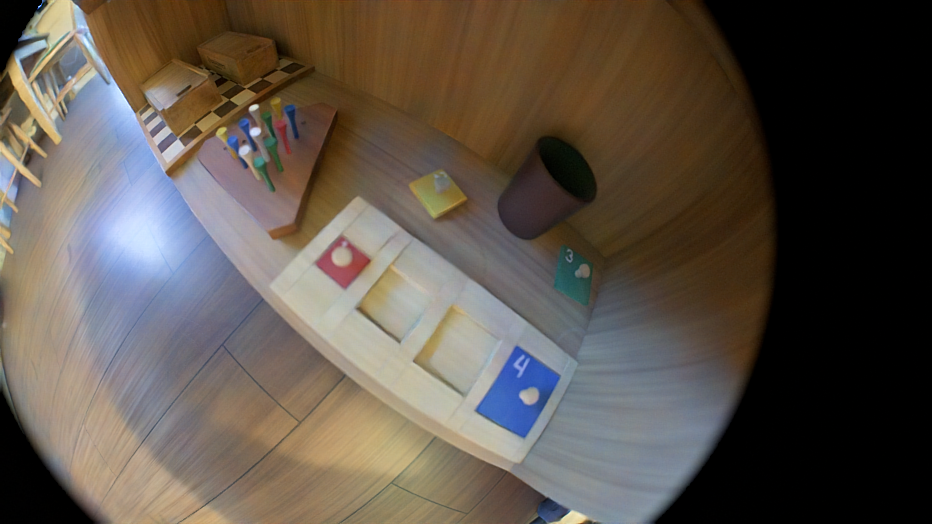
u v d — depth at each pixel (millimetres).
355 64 280
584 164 168
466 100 227
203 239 293
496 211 238
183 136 254
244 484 162
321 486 175
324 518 151
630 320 130
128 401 177
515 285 205
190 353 229
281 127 196
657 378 67
